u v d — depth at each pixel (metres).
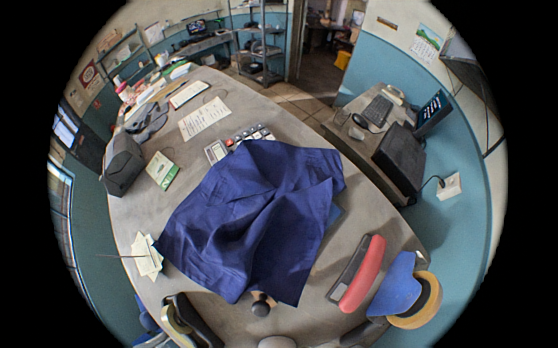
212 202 0.224
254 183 0.225
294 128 0.311
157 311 0.123
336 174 0.265
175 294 0.150
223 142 0.277
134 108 0.395
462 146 0.211
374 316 0.110
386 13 0.304
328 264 0.199
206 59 1.912
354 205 0.241
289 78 1.872
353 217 0.232
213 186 0.237
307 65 2.288
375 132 0.584
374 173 0.509
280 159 0.266
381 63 0.772
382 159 0.458
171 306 0.118
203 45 1.438
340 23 2.499
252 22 1.178
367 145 0.546
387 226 0.222
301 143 0.294
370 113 0.613
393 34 0.444
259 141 0.264
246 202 0.232
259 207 0.214
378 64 0.804
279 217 0.220
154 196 0.237
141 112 0.371
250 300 0.171
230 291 0.165
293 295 0.166
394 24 0.347
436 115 0.313
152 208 0.226
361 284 0.136
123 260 0.159
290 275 0.192
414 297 0.076
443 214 0.224
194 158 0.276
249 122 0.317
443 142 0.386
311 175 0.249
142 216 0.216
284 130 0.308
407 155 0.430
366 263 0.155
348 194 0.250
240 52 1.555
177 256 0.192
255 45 1.464
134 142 0.255
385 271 0.183
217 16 1.320
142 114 0.354
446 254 0.128
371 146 0.546
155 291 0.149
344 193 0.251
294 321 0.154
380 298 0.135
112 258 0.479
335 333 0.133
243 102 0.349
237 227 0.188
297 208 0.217
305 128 0.312
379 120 0.592
